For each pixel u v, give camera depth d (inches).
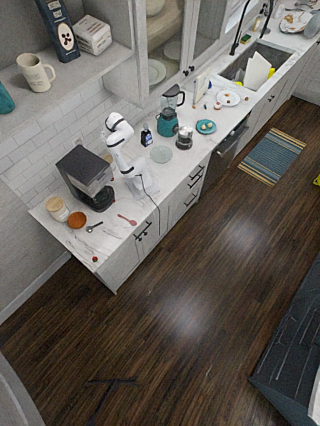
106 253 59.37
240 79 102.85
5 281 74.83
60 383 77.60
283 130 127.48
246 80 91.84
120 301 88.40
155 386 76.74
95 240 60.98
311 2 106.59
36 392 77.07
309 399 49.94
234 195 109.15
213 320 85.27
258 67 93.22
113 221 63.42
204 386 76.73
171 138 76.97
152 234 82.36
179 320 85.33
